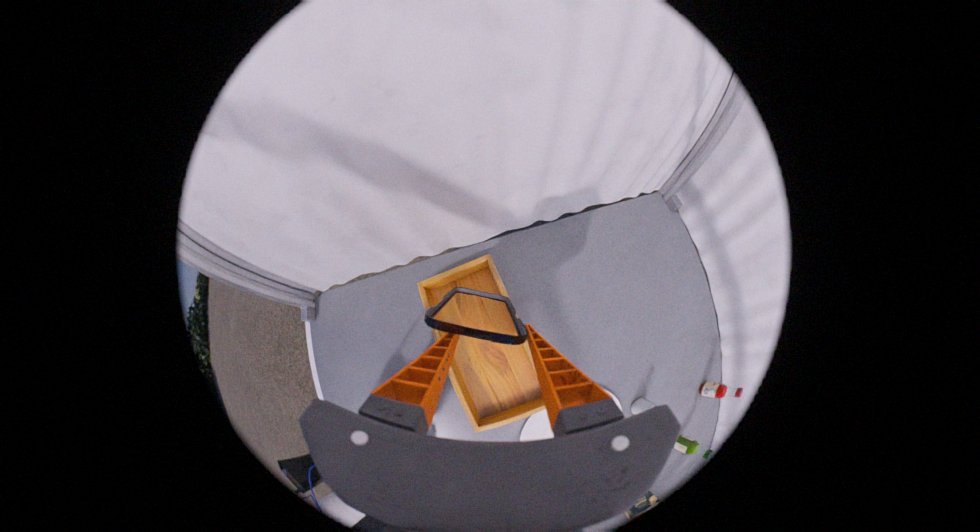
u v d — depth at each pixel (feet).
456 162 0.706
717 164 0.672
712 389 0.503
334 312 1.336
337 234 0.863
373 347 1.211
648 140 0.776
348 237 0.929
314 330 1.286
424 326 1.246
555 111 0.585
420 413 0.189
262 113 0.198
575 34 0.293
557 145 0.777
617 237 1.324
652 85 0.432
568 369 0.284
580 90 0.504
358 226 0.860
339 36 0.169
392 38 0.240
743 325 0.493
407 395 0.249
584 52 0.354
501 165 0.812
